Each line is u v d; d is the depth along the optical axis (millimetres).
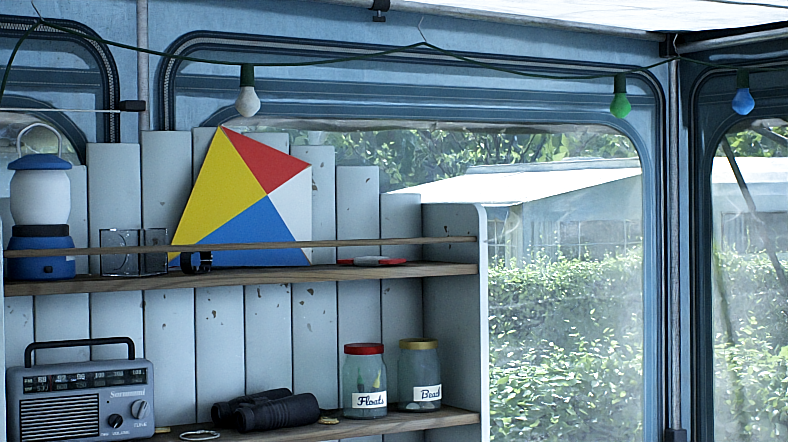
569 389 6785
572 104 2760
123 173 2188
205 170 2242
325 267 2266
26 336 2109
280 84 2412
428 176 37978
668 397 2896
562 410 6771
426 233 2477
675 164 2861
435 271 2277
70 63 2214
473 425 2347
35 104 2183
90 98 2232
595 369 6657
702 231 2841
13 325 2098
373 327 2435
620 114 2671
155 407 2220
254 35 2380
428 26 2573
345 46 2476
